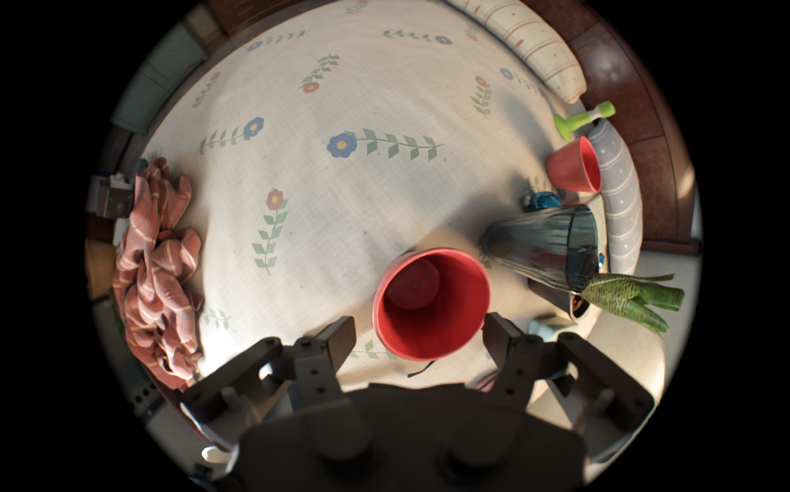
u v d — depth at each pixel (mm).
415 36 219
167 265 132
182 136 162
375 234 232
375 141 228
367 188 230
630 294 84
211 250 197
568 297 167
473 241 252
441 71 233
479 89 242
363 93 222
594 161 192
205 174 186
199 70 431
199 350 192
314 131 215
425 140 236
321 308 227
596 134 224
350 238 229
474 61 235
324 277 226
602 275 140
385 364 244
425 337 179
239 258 206
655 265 220
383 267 236
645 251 306
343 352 91
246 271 208
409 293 232
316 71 208
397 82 226
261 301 213
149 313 99
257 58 180
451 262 185
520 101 256
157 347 119
